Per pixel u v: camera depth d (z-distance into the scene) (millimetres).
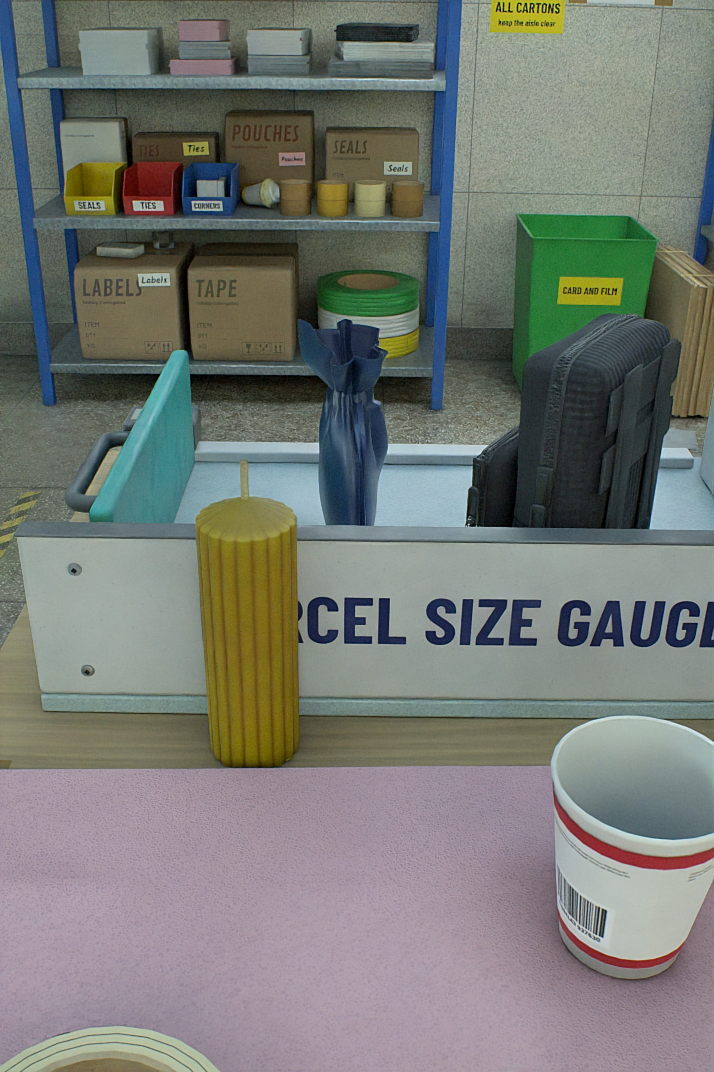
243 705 540
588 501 595
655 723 442
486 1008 417
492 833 505
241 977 429
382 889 472
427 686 593
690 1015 414
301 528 560
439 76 3112
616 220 3569
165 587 565
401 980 429
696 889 400
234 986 425
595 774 450
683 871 388
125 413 3375
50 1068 363
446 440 3202
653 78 3460
